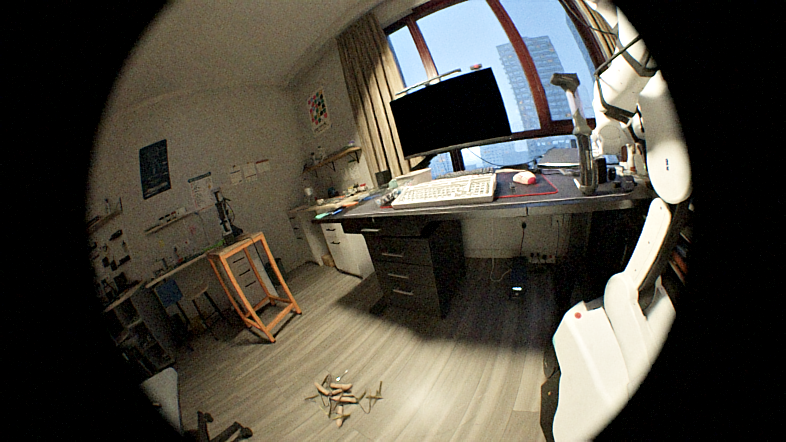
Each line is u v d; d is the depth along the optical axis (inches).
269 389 21.90
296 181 92.63
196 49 22.05
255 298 52.56
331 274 74.03
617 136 6.61
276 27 38.10
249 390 20.03
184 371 15.67
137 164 21.97
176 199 41.27
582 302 13.05
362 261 65.09
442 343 31.31
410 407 18.77
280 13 31.80
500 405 13.75
